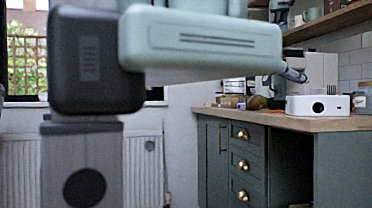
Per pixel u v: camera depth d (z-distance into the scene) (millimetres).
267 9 2305
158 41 397
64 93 408
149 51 393
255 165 1253
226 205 1587
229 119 1528
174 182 2169
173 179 2166
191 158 2194
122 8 634
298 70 1411
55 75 407
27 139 1838
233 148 1478
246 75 542
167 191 2158
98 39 425
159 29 397
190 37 418
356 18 1328
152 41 393
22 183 1838
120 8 632
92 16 422
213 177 1835
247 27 465
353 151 839
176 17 410
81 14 416
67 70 408
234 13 508
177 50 411
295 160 1167
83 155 439
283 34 1703
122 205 468
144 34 389
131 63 398
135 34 387
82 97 417
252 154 1263
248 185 1307
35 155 1858
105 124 450
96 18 424
